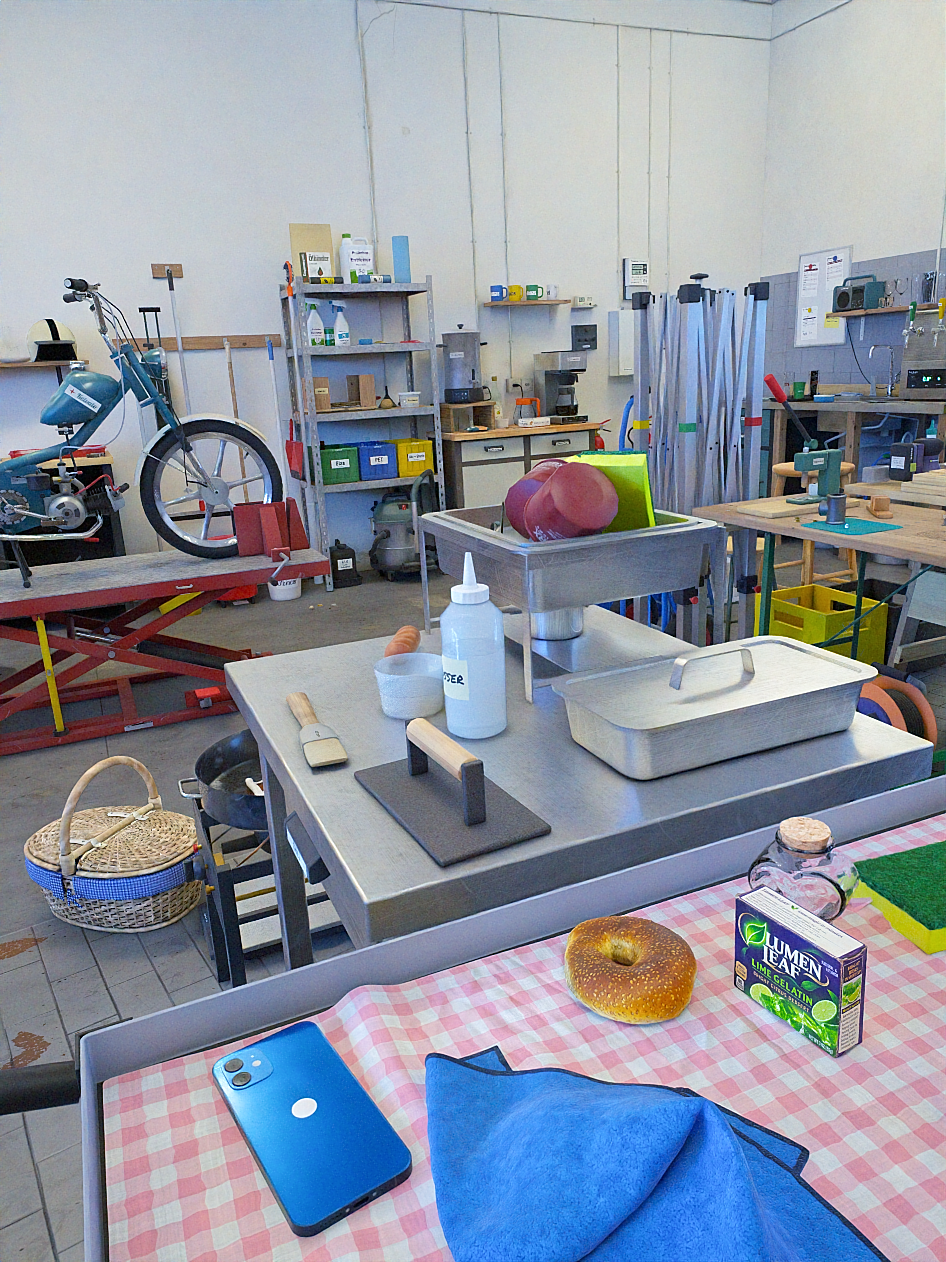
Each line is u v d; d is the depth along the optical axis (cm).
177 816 232.4
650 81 591.4
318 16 506.3
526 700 113.0
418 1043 60.8
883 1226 47.1
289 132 513.7
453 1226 46.9
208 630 470.6
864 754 93.5
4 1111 54.9
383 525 546.7
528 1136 49.9
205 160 500.2
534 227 584.3
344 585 547.6
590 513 112.0
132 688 388.0
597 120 584.6
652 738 87.7
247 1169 52.2
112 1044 59.3
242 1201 50.2
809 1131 52.8
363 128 528.8
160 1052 60.8
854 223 580.2
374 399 528.6
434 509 555.1
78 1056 56.8
